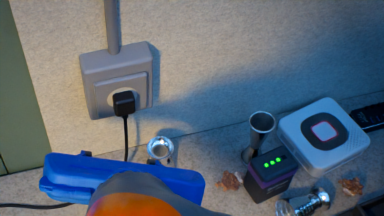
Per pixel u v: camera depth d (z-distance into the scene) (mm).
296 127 1045
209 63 924
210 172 1043
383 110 1077
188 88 969
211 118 1068
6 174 1079
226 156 1060
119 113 858
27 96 894
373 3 897
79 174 626
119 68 820
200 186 645
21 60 822
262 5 838
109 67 815
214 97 1011
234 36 882
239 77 978
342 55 997
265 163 939
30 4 730
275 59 959
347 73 1050
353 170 1035
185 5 799
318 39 941
